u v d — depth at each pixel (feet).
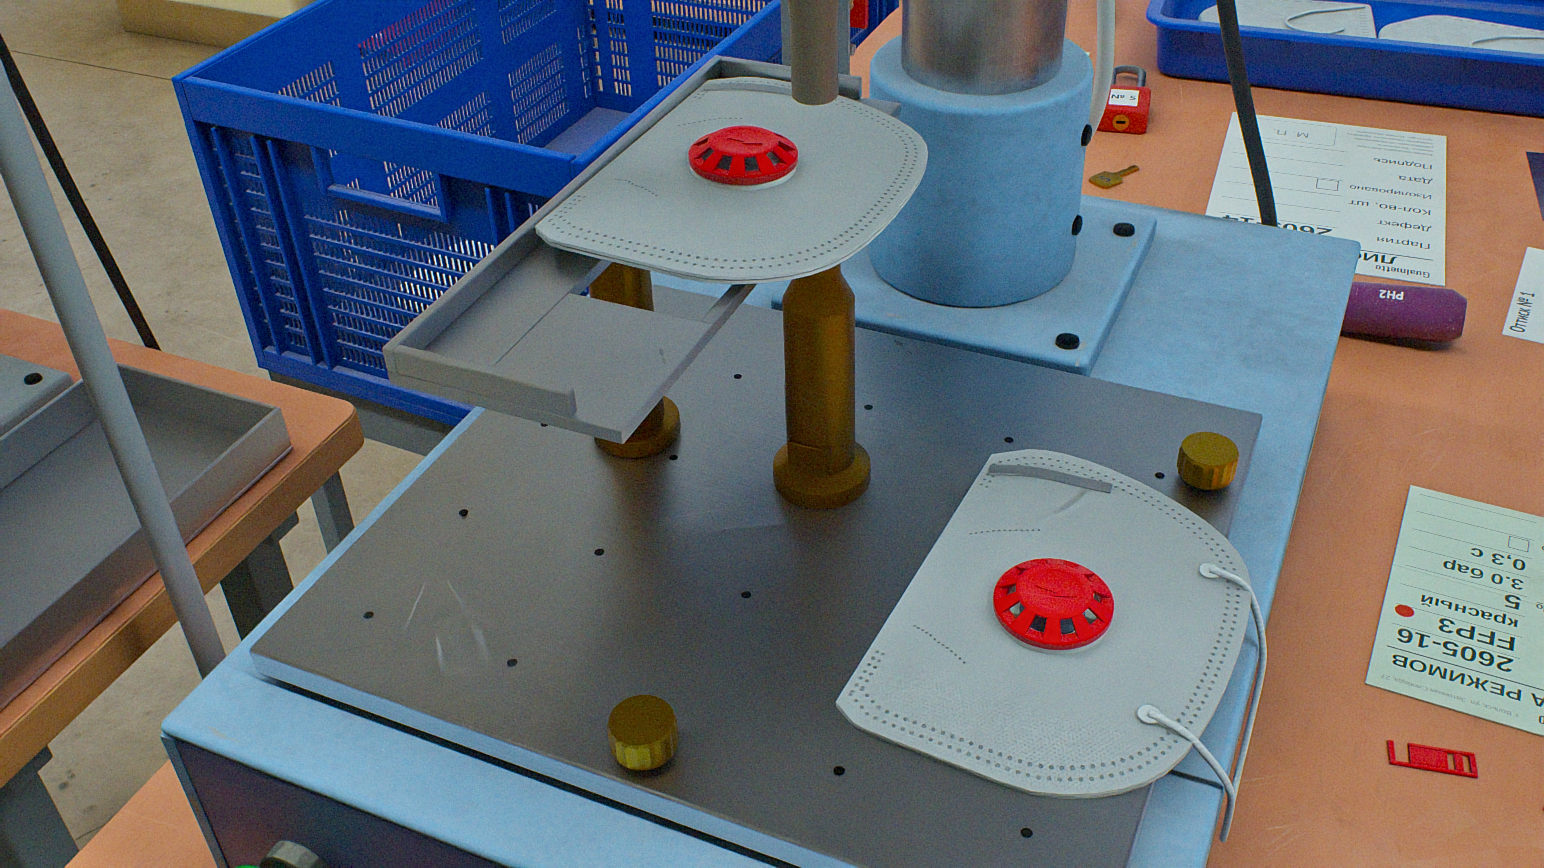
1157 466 1.849
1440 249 3.011
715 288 2.329
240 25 10.227
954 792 1.457
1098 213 2.379
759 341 2.110
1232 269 2.312
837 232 1.636
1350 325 2.748
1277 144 3.408
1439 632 2.159
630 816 1.514
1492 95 3.461
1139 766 1.460
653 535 1.783
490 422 1.980
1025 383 2.002
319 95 4.376
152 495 1.984
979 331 2.120
